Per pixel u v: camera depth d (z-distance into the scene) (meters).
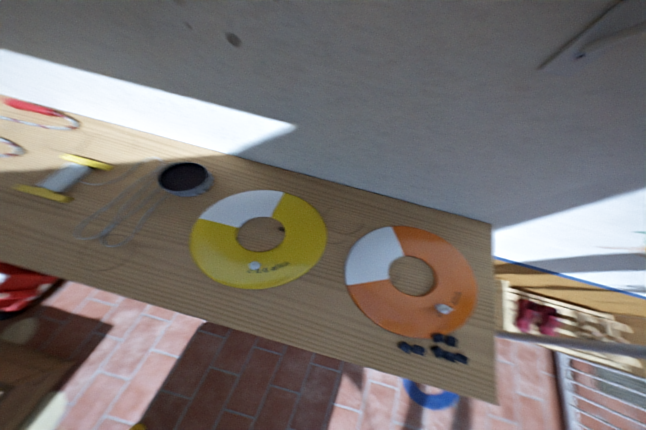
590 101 0.169
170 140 0.426
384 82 0.199
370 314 0.301
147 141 0.419
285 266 0.320
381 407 0.873
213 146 0.416
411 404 0.888
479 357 0.292
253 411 0.826
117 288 0.288
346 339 0.286
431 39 0.158
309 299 0.306
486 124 0.213
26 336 0.864
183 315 0.959
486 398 0.270
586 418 0.927
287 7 0.163
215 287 0.301
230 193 0.380
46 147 0.387
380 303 0.308
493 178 0.286
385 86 0.203
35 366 0.759
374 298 0.311
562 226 0.354
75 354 0.854
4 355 0.770
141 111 0.364
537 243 0.441
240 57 0.215
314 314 0.297
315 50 0.188
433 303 0.316
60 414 0.768
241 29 0.188
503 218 0.381
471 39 0.152
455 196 0.354
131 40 0.231
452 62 0.169
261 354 0.918
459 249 0.373
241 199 0.370
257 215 0.359
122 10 0.201
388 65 0.184
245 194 0.377
